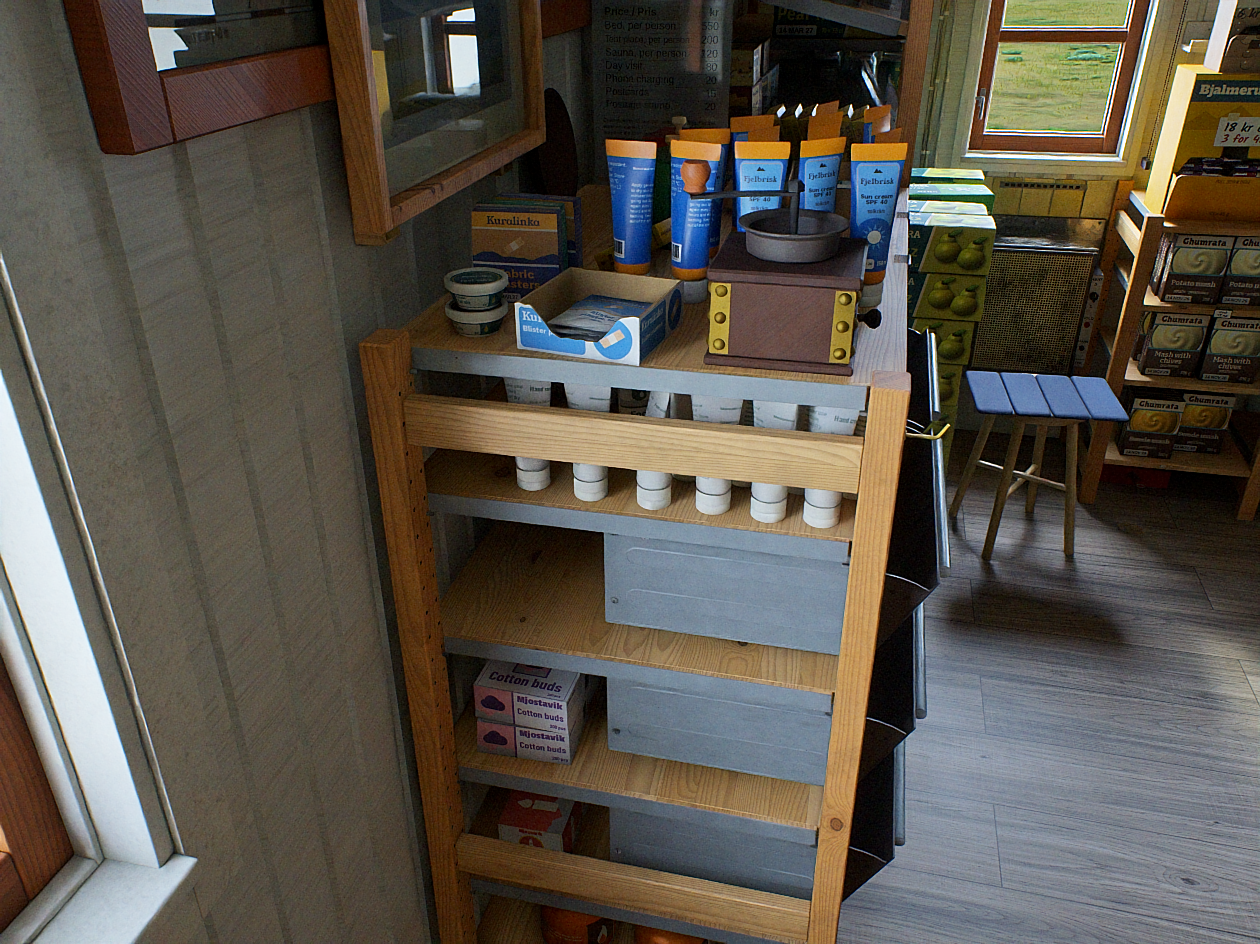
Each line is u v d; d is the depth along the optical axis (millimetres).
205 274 761
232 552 824
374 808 1144
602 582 1226
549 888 1251
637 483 1014
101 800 757
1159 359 2954
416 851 1288
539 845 1310
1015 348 3269
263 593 874
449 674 1324
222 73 708
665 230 1124
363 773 1113
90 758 736
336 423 964
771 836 1155
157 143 653
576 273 1044
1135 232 2922
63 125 612
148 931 740
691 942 1366
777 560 1013
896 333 997
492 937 1459
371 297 1005
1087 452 3252
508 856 1241
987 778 2136
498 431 960
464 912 1317
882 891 1886
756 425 961
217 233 761
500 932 1466
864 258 913
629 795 1182
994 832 2009
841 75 2093
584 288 1049
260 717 892
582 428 936
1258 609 2666
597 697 1334
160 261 705
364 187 876
